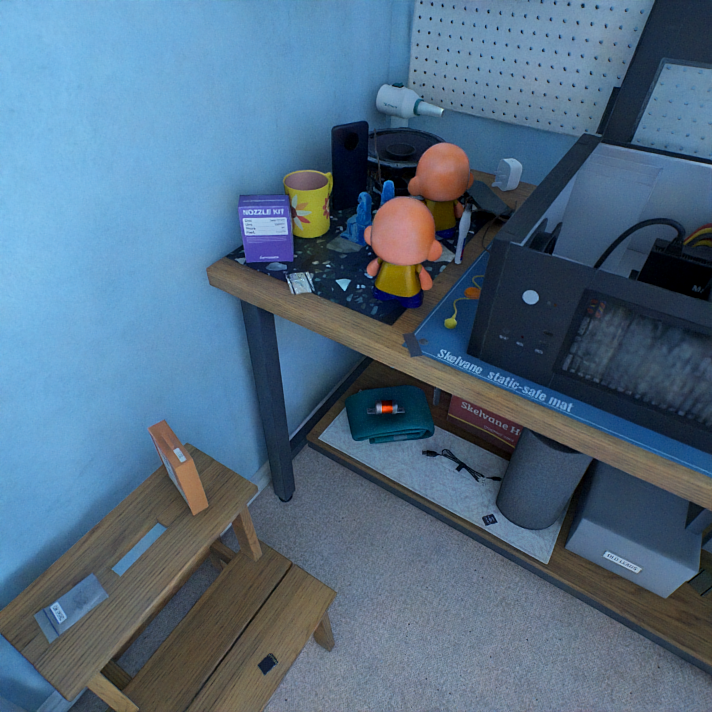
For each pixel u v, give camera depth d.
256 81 0.894
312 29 0.963
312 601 1.052
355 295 0.861
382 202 0.972
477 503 1.257
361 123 0.971
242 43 0.838
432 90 1.187
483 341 0.728
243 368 1.204
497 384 0.716
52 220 0.685
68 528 0.929
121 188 0.752
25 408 0.760
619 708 1.145
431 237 0.746
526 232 0.629
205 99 0.818
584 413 0.680
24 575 0.887
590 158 0.868
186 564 0.852
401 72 1.227
